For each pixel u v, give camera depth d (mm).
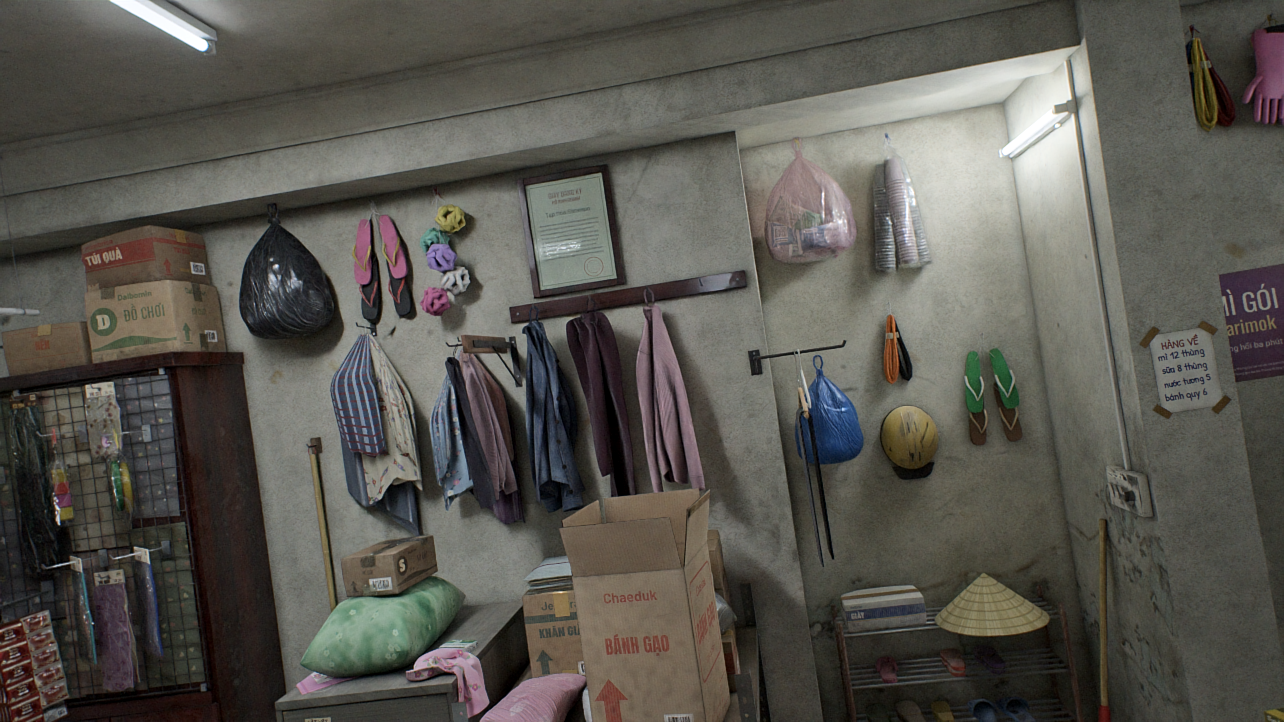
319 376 3297
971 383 3475
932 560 3542
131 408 2964
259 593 3234
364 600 2641
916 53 2764
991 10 2722
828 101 2888
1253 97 2871
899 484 3556
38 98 2689
